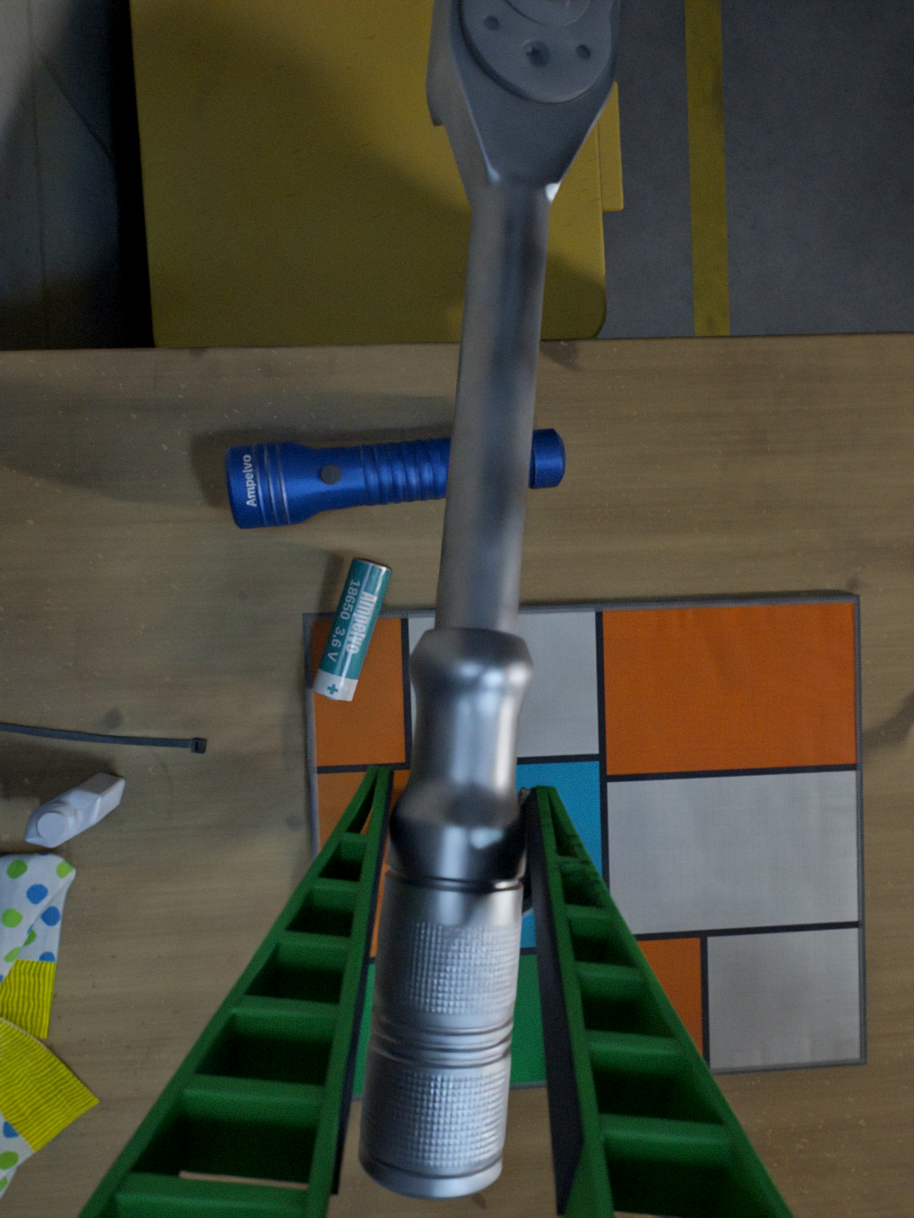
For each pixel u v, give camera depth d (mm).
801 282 1246
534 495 427
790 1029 441
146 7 681
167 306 689
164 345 690
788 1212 101
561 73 184
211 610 418
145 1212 94
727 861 436
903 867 446
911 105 1248
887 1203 452
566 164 185
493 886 162
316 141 693
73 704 415
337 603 422
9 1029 406
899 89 1246
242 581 418
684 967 436
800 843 438
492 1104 159
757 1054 441
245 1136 109
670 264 1232
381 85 695
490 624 170
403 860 163
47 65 620
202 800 421
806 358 434
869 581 440
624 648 429
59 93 640
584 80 186
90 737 415
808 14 1233
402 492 397
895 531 440
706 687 432
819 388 435
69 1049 420
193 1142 109
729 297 1239
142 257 838
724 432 432
